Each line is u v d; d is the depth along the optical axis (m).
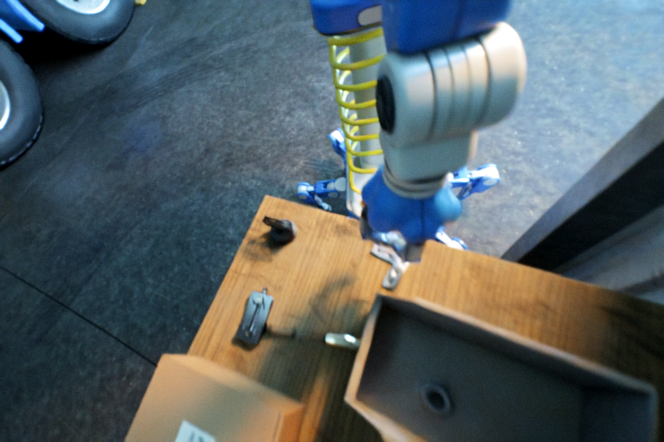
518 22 1.701
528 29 1.664
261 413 0.392
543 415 0.399
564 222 0.760
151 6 3.117
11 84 2.442
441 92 0.201
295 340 0.520
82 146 2.461
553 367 0.372
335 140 1.444
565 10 1.646
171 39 2.756
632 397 0.319
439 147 0.253
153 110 2.397
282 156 1.808
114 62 2.876
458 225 1.341
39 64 3.280
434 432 0.419
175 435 0.413
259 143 1.912
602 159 0.672
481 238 1.294
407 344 0.467
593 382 0.354
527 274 0.466
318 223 0.600
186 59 2.558
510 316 0.450
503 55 0.195
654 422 0.290
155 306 1.628
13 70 2.427
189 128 2.180
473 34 0.201
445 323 0.414
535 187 1.322
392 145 0.241
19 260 2.095
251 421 0.392
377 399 0.450
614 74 1.432
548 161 1.352
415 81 0.201
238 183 1.823
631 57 1.443
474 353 0.441
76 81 2.925
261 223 0.641
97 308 1.737
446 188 0.310
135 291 1.709
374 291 0.515
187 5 2.916
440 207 0.307
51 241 2.087
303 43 2.189
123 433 1.404
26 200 2.360
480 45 0.202
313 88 1.971
